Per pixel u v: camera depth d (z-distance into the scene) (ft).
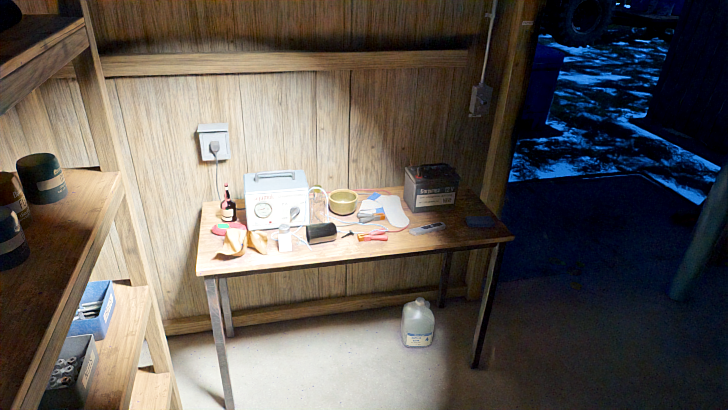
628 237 10.795
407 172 6.507
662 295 9.026
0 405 1.920
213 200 6.787
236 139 6.420
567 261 9.899
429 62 6.358
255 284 7.694
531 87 15.712
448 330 8.039
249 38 5.823
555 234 10.811
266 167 6.724
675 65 16.495
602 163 14.290
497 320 8.289
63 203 3.345
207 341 7.638
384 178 7.266
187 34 5.639
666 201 12.406
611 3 29.153
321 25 5.943
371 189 7.032
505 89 6.799
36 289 2.545
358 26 6.054
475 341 7.105
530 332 8.058
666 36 35.387
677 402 6.894
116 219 4.012
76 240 2.956
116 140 3.770
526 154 14.687
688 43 15.926
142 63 5.546
